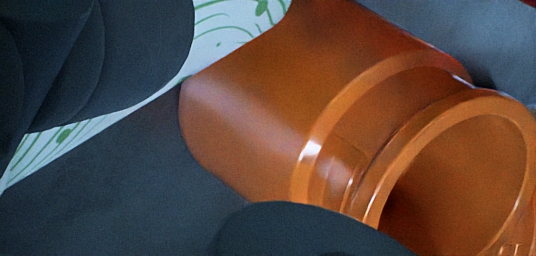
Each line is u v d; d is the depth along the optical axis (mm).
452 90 463
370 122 457
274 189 476
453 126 508
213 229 550
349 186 455
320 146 464
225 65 490
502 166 495
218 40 423
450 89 463
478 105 455
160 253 539
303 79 471
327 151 462
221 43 426
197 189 535
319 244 88
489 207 499
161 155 517
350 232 91
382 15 552
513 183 493
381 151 447
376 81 466
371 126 456
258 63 483
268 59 482
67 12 123
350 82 463
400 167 446
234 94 485
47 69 124
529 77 624
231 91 486
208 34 417
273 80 477
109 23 133
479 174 503
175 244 542
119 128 499
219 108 490
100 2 133
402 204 515
